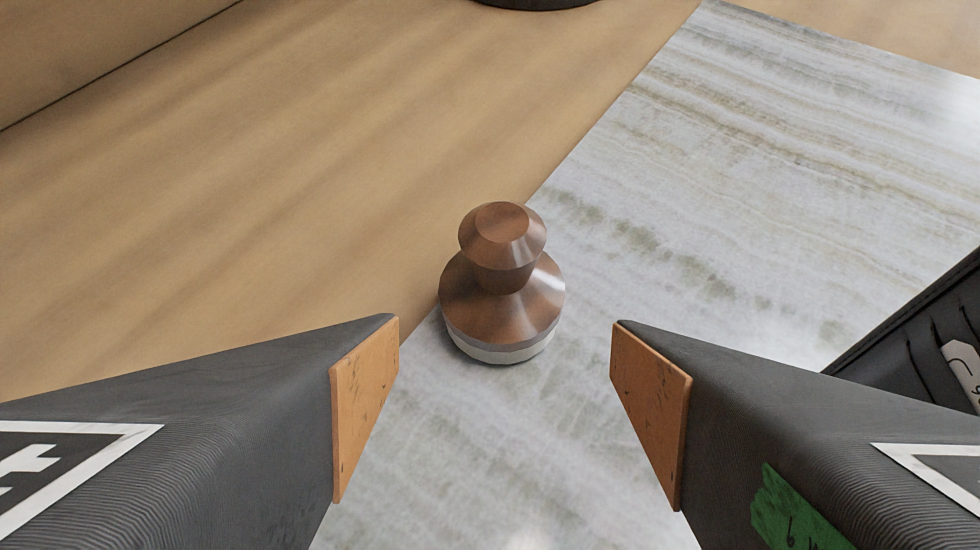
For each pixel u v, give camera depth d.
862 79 0.356
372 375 0.103
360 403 0.094
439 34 0.390
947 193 0.296
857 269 0.266
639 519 0.200
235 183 0.303
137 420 0.052
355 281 0.265
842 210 0.289
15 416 0.053
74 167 0.310
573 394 0.228
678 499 0.084
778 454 0.056
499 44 0.383
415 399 0.227
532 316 0.212
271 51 0.377
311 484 0.073
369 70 0.365
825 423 0.057
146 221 0.287
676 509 0.084
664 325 0.248
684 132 0.325
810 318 0.250
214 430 0.052
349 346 0.093
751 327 0.247
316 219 0.288
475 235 0.187
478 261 0.187
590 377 0.233
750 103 0.341
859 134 0.324
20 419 0.052
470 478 0.208
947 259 0.270
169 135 0.326
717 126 0.328
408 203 0.295
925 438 0.054
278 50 0.378
